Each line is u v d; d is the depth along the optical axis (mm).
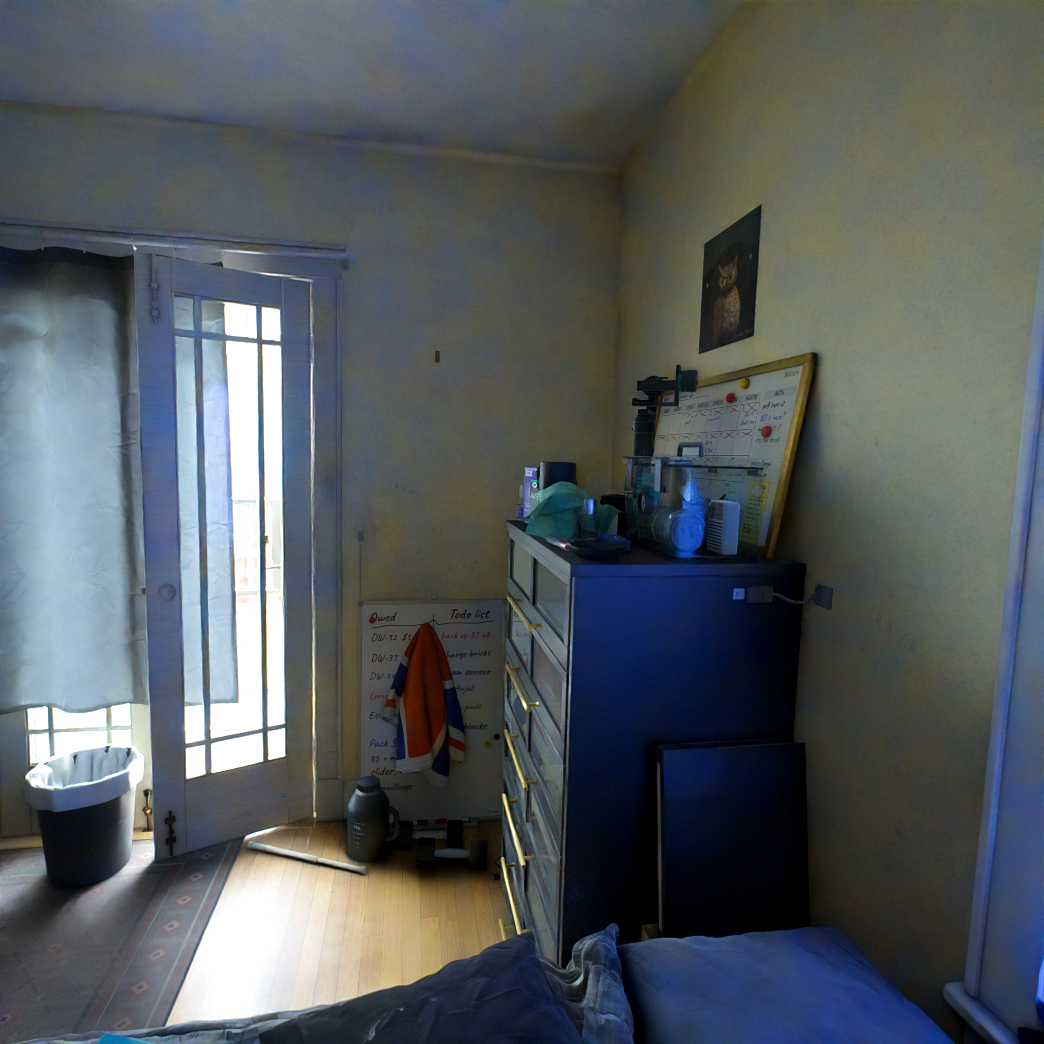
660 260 2106
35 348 2159
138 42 1773
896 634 1078
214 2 1605
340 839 2403
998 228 897
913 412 1046
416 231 2369
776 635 1296
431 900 2088
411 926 1971
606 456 2582
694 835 1236
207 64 1866
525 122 2143
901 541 1069
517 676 1800
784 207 1411
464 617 2534
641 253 2279
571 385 2527
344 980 1763
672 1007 863
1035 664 823
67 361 2123
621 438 2476
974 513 931
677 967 907
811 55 1320
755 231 1525
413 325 2402
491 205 2405
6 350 2131
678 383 1616
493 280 2434
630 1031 838
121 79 1954
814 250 1305
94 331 2166
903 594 1063
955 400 966
